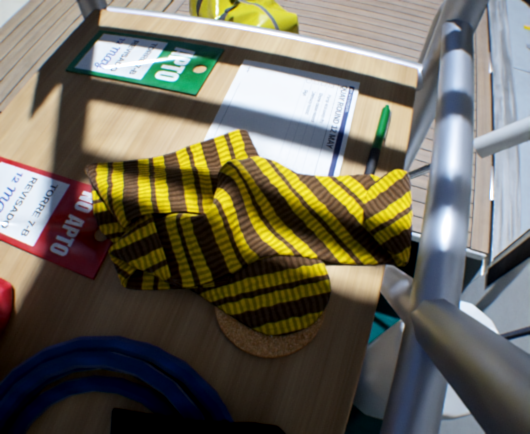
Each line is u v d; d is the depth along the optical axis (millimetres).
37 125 441
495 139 933
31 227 370
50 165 410
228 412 272
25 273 349
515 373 119
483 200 1458
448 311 217
